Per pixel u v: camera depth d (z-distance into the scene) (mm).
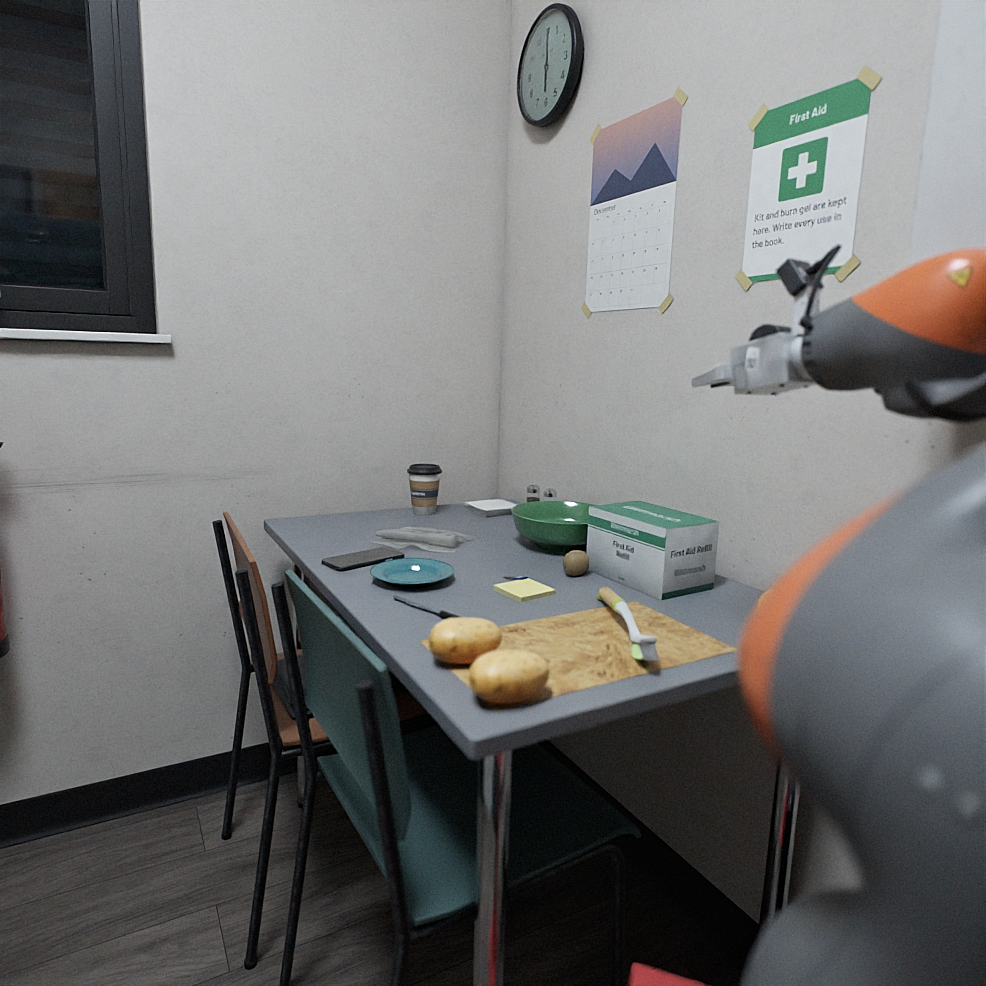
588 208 1608
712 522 1202
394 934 1375
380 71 1708
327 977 1275
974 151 766
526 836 1013
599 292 1590
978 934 264
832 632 331
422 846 995
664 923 1420
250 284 1646
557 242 1725
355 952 1330
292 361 1724
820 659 330
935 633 291
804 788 352
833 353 758
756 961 407
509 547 1473
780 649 363
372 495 1886
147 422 1590
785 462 1181
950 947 272
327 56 1643
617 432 1567
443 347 1914
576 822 1040
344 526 1617
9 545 1500
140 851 1584
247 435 1701
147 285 1604
